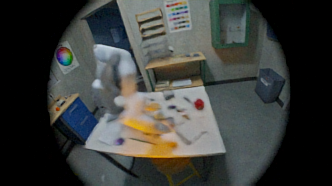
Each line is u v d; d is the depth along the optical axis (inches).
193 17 65.28
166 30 72.12
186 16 65.27
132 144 24.03
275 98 60.47
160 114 27.91
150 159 53.76
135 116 16.85
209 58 81.91
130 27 71.09
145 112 32.38
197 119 26.17
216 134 21.73
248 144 47.49
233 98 76.67
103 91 28.12
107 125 29.95
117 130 27.91
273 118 53.69
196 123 25.28
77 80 81.72
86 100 90.27
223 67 85.19
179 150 20.79
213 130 22.68
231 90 84.49
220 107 72.76
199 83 80.38
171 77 95.39
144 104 18.13
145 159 54.20
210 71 88.62
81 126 60.39
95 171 51.01
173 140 22.94
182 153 20.15
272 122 51.96
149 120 18.02
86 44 79.20
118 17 151.00
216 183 38.16
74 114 56.53
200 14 63.58
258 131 51.04
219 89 89.03
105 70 24.95
